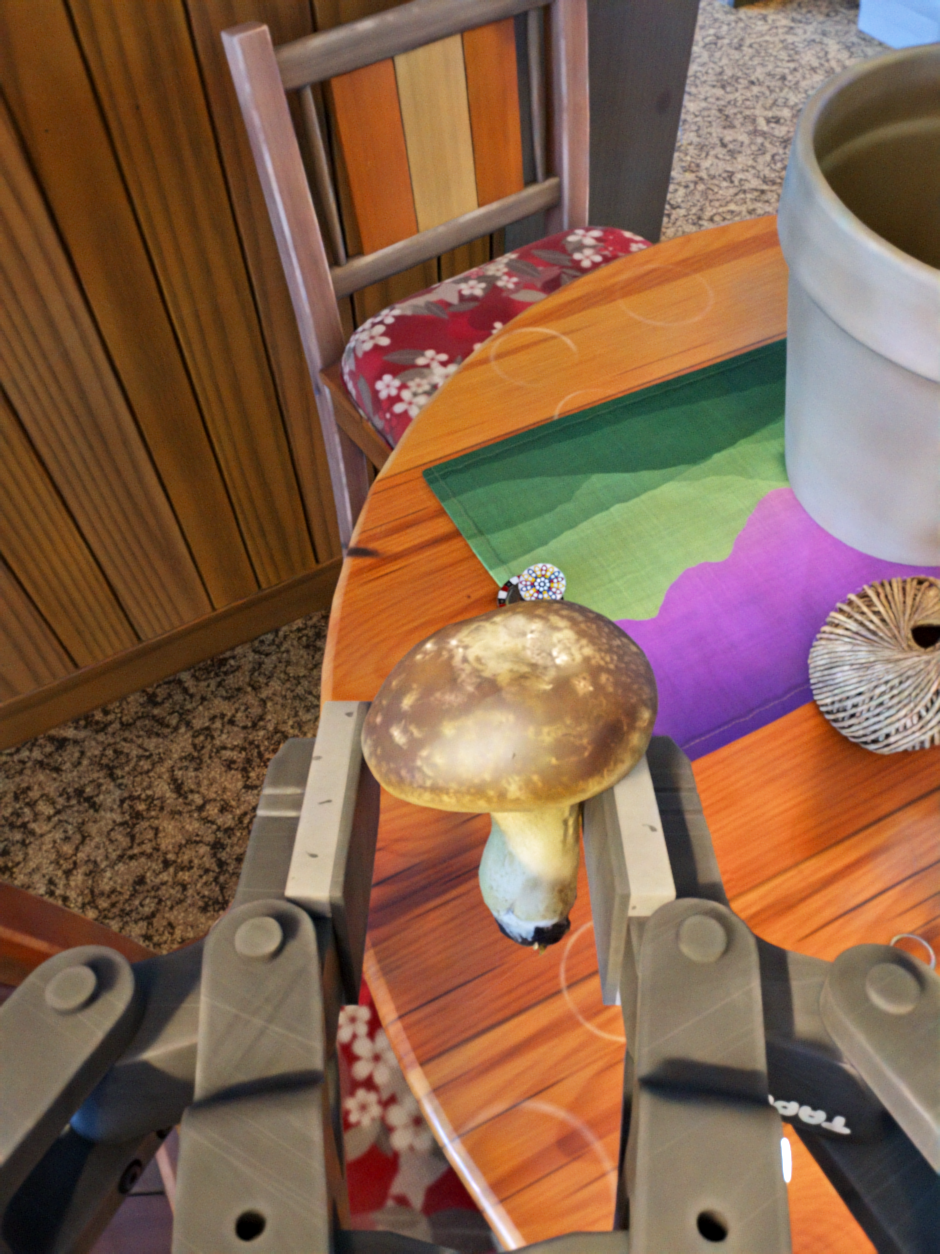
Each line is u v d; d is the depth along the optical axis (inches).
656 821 4.49
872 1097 3.70
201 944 4.14
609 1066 16.20
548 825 5.23
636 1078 3.43
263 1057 3.50
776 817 18.71
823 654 19.08
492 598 21.82
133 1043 3.76
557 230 50.11
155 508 56.65
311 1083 3.38
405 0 41.71
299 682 68.68
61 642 61.40
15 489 50.60
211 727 66.70
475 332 42.75
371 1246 3.04
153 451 53.41
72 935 23.85
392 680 4.86
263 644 70.58
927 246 22.10
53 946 22.71
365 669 20.79
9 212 40.00
